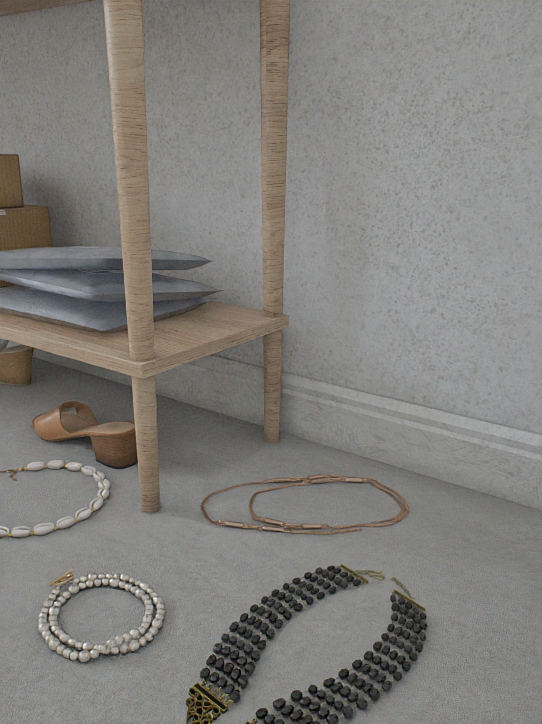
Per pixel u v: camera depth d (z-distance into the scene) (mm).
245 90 981
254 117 983
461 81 799
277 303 971
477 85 789
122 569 729
